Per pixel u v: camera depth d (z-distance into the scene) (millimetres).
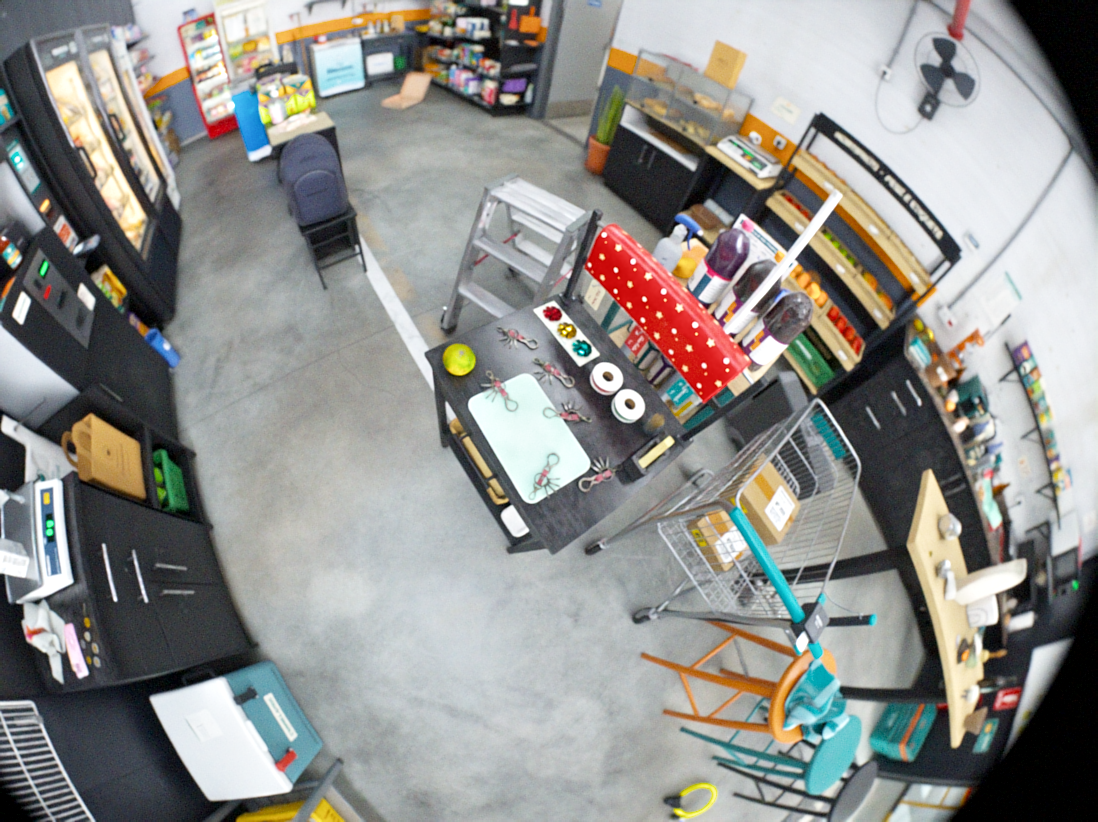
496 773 850
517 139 3230
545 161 3006
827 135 1138
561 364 956
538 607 1260
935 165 689
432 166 2788
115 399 922
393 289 2017
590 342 1002
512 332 984
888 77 650
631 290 784
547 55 2906
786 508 897
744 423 1616
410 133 3160
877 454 1378
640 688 1070
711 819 579
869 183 1180
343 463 1492
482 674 1099
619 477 809
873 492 1431
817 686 454
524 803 761
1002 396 610
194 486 1247
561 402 898
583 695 1061
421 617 1203
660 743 909
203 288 1932
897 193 917
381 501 1429
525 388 904
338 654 1075
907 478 1166
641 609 1262
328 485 1434
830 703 380
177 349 1681
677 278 1032
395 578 1273
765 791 607
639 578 1335
